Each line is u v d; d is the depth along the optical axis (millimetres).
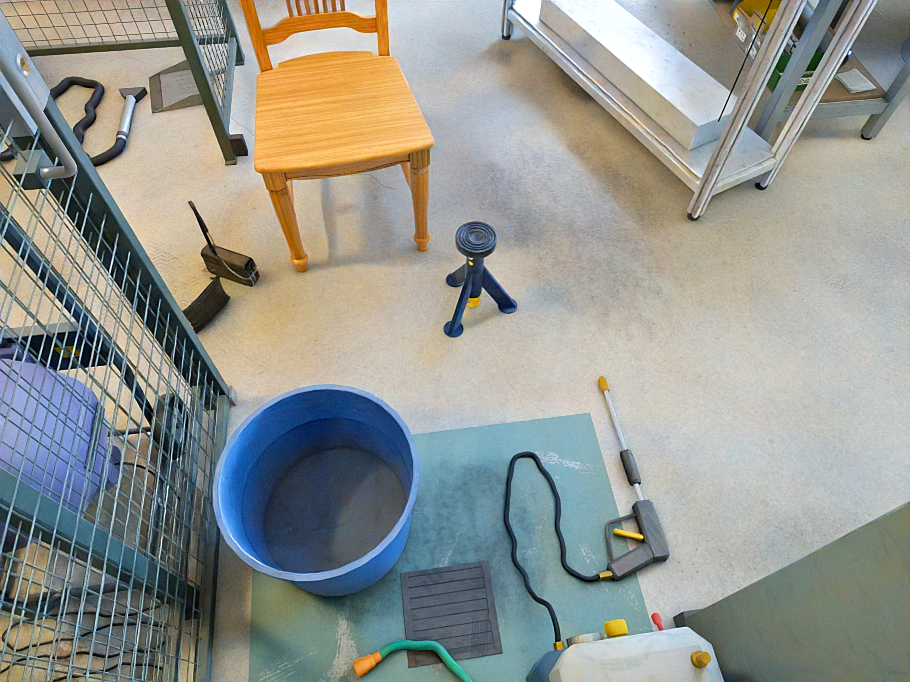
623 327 1858
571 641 1009
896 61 2630
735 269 1987
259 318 1862
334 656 1364
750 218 2113
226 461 1270
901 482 1599
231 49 2428
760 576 1467
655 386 1748
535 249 2025
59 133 945
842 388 1751
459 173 2220
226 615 1408
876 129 2300
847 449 1648
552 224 2087
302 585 1289
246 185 2175
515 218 2101
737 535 1520
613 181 2206
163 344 1405
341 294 1915
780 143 2033
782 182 2212
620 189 2184
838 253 2030
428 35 2699
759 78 1645
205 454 1621
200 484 1576
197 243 2024
